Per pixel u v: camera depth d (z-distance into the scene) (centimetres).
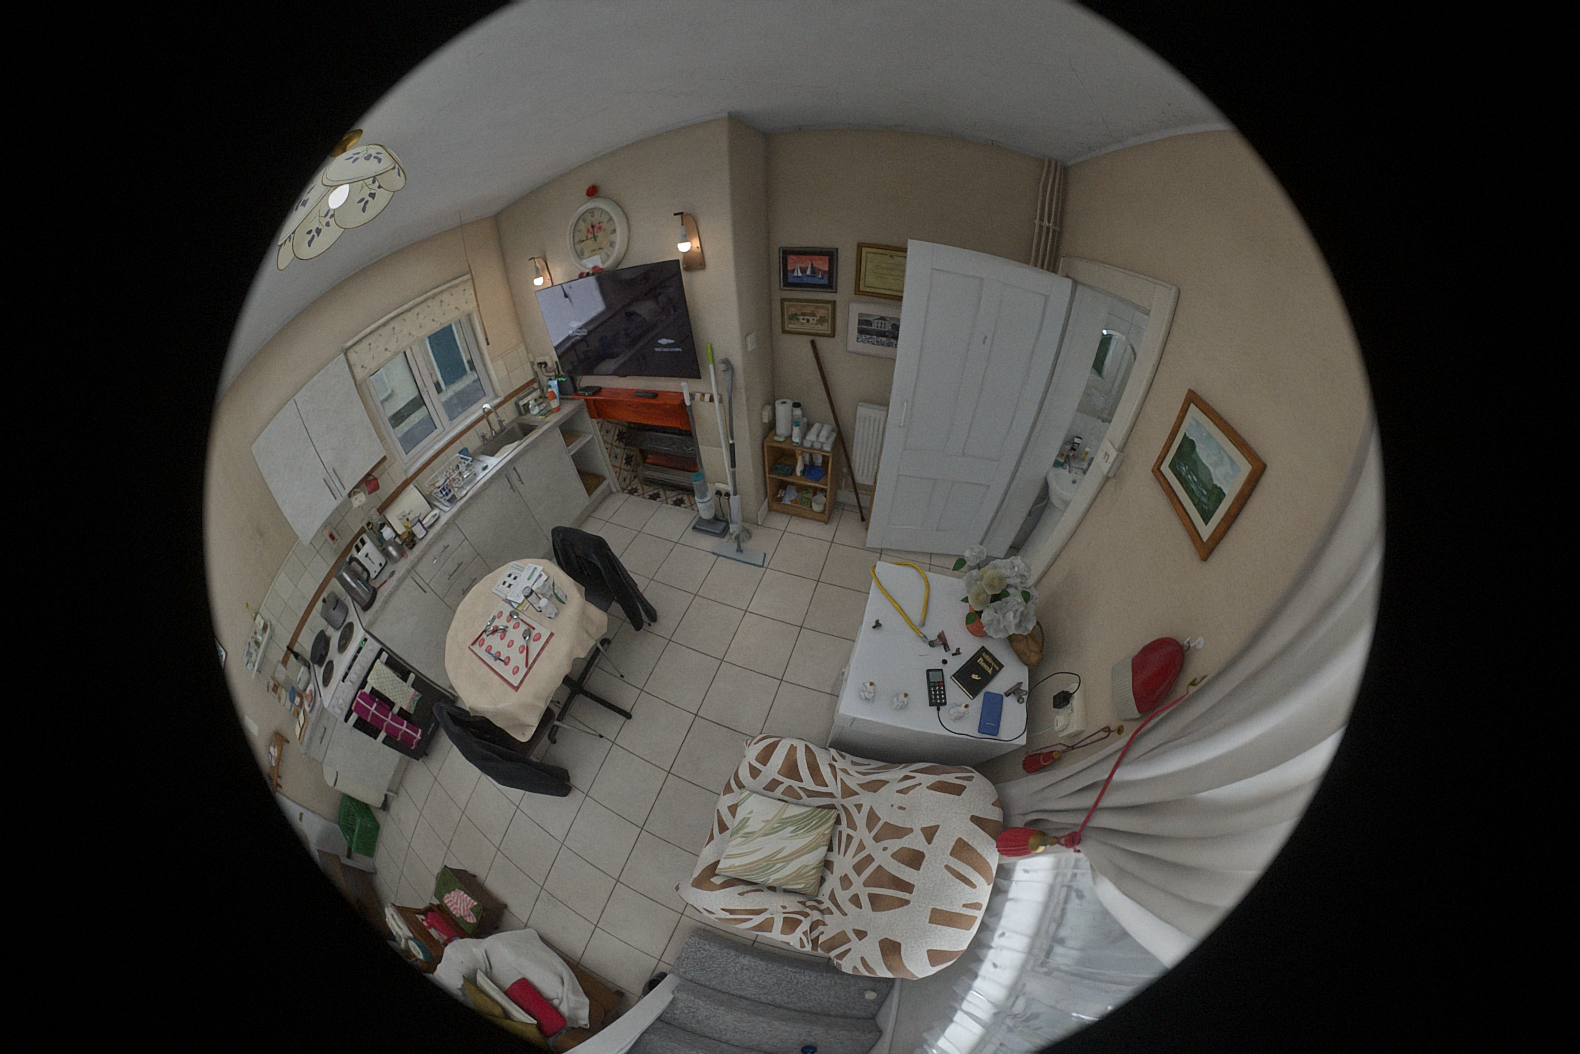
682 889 74.9
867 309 181.3
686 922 86.8
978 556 105.3
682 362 183.0
